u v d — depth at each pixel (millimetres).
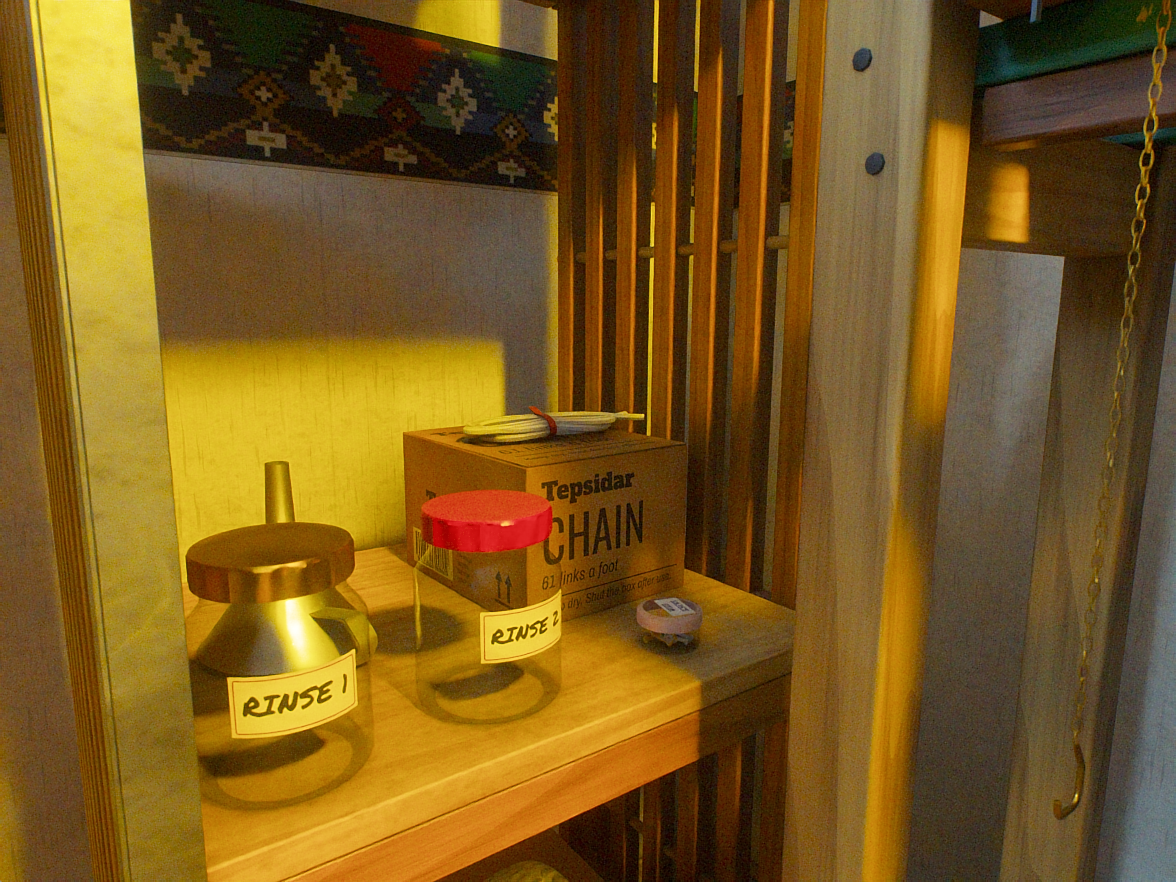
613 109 617
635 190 591
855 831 331
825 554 329
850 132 301
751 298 508
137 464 238
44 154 214
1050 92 276
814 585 336
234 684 289
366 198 694
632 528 507
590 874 650
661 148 561
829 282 315
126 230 227
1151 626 630
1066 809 283
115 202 225
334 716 306
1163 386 607
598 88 610
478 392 787
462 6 721
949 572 763
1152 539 623
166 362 619
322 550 307
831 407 320
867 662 318
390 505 749
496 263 779
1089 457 449
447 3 712
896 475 301
